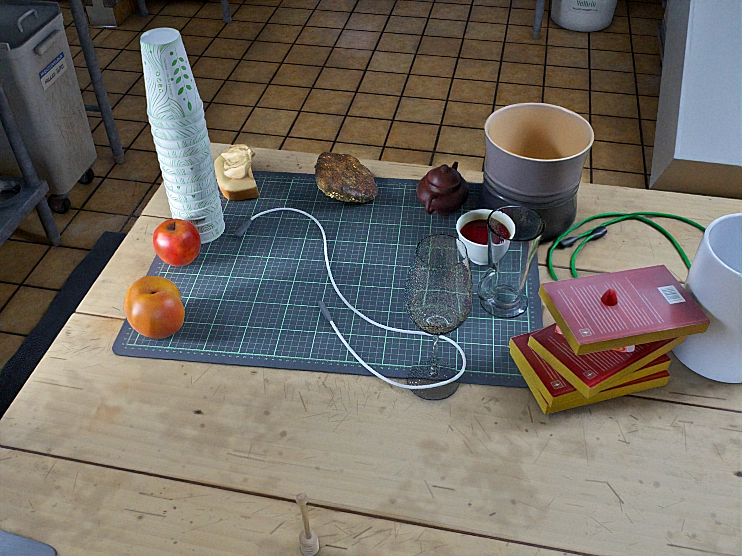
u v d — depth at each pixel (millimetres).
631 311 914
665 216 1235
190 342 1046
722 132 2350
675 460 900
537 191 1119
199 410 964
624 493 869
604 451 911
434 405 965
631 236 1203
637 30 3663
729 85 2371
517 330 1054
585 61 3436
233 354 1029
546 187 1113
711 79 2382
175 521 851
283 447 922
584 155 1098
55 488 884
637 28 3679
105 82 3358
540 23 3545
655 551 816
